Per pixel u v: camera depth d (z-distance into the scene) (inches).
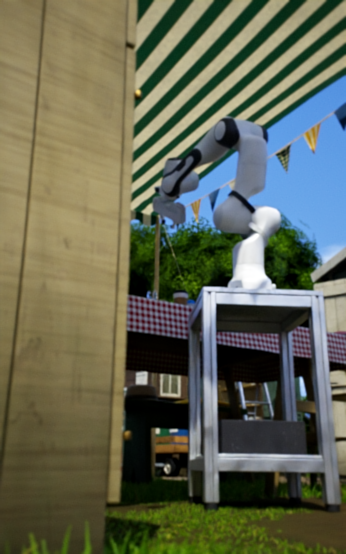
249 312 78.54
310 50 119.52
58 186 26.05
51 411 23.17
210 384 66.04
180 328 87.31
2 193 24.44
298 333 101.95
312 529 44.29
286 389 80.59
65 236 25.58
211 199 172.69
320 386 67.14
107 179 27.67
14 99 25.96
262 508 66.51
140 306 84.68
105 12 30.35
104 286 26.02
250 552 30.69
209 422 64.48
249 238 78.85
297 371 123.36
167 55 116.60
